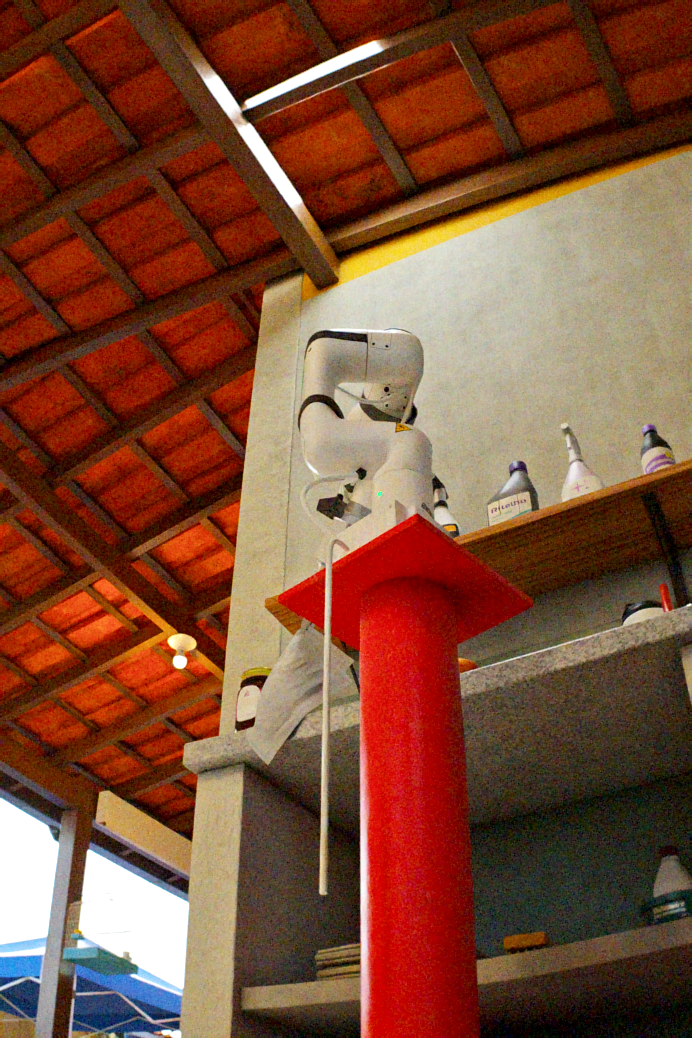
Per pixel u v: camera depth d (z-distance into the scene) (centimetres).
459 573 111.3
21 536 449.7
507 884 157.7
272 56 268.1
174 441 432.5
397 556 109.0
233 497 438.7
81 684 530.3
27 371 358.5
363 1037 80.8
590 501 171.4
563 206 268.0
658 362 213.9
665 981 115.5
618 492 169.5
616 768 151.2
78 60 266.3
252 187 273.0
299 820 157.5
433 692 102.0
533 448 217.0
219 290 321.2
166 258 328.0
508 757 147.1
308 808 161.4
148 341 387.4
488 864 161.9
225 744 148.2
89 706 538.7
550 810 162.7
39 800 580.4
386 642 106.7
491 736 141.8
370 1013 81.1
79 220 313.7
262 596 230.4
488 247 272.6
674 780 154.4
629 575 184.3
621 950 104.6
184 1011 124.5
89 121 285.3
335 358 140.8
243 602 232.3
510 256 264.9
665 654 125.7
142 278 334.7
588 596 186.2
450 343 253.9
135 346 390.2
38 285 340.1
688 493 169.4
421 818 91.9
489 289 260.2
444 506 202.4
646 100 261.1
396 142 290.5
